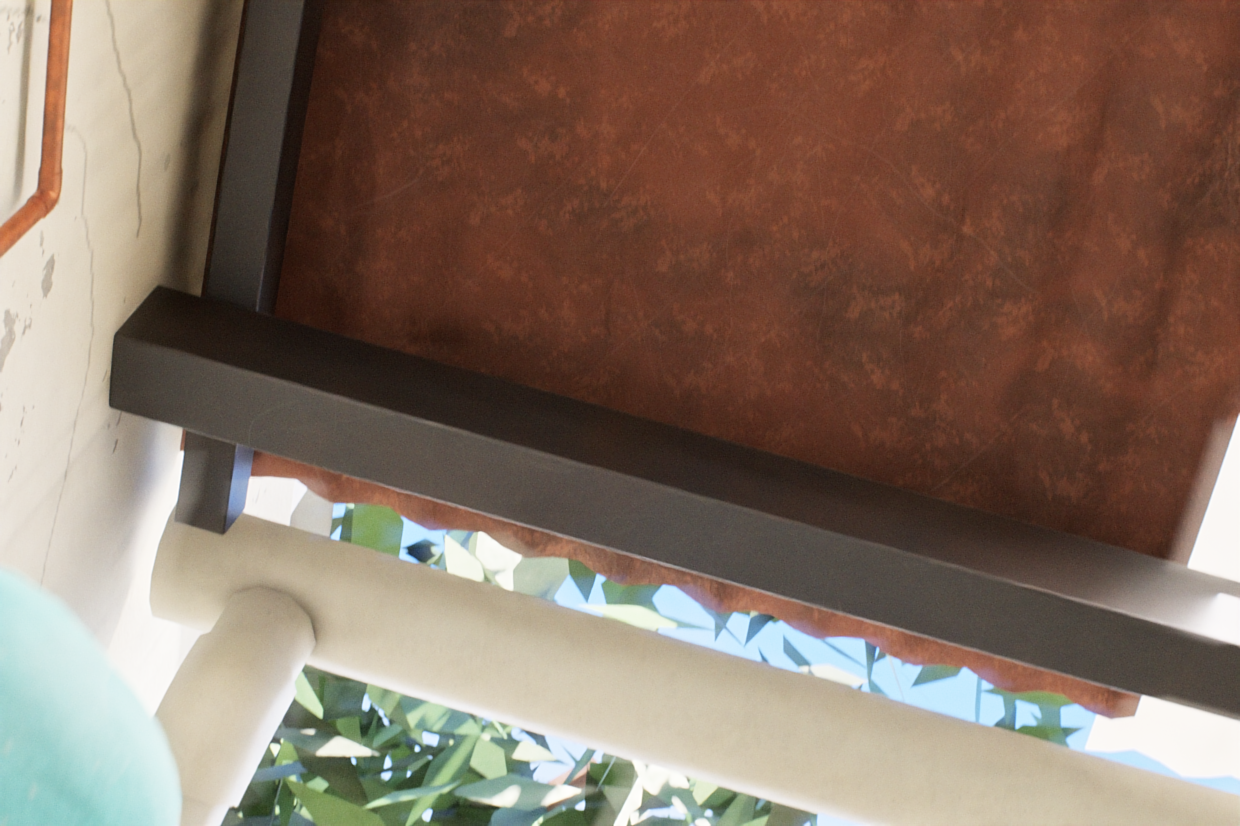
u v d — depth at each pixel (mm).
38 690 84
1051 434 1595
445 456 1493
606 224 1597
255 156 1527
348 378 1511
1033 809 1621
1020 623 1455
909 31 1514
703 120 1556
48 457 1442
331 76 1603
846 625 1683
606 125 1568
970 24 1492
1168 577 1481
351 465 1513
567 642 1665
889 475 1632
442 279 1644
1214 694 1448
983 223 1554
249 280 1562
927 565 1450
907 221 1552
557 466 1477
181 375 1509
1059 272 1552
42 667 85
